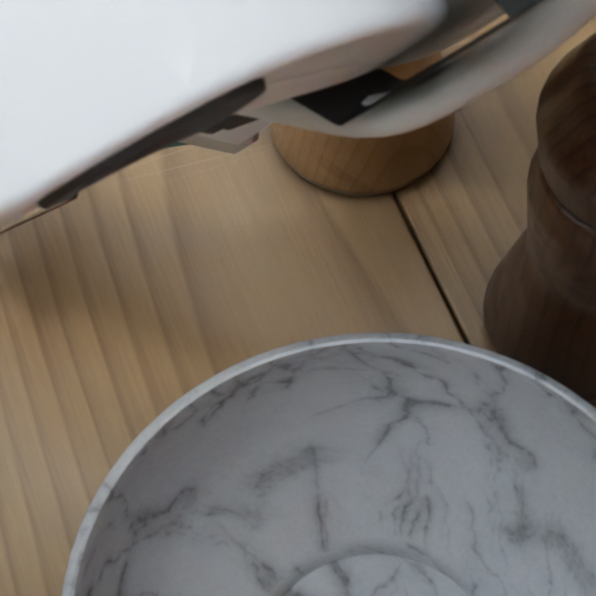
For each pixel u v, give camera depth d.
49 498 0.426
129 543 0.377
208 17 0.206
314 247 0.463
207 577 0.396
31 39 0.201
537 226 0.377
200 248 0.463
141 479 0.373
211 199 0.471
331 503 0.408
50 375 0.443
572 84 0.337
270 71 0.209
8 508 0.424
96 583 0.364
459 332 0.450
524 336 0.423
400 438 0.404
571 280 0.384
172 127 0.207
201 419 0.380
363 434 0.403
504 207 0.469
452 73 0.239
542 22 0.233
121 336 0.449
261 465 0.400
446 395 0.394
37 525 0.422
